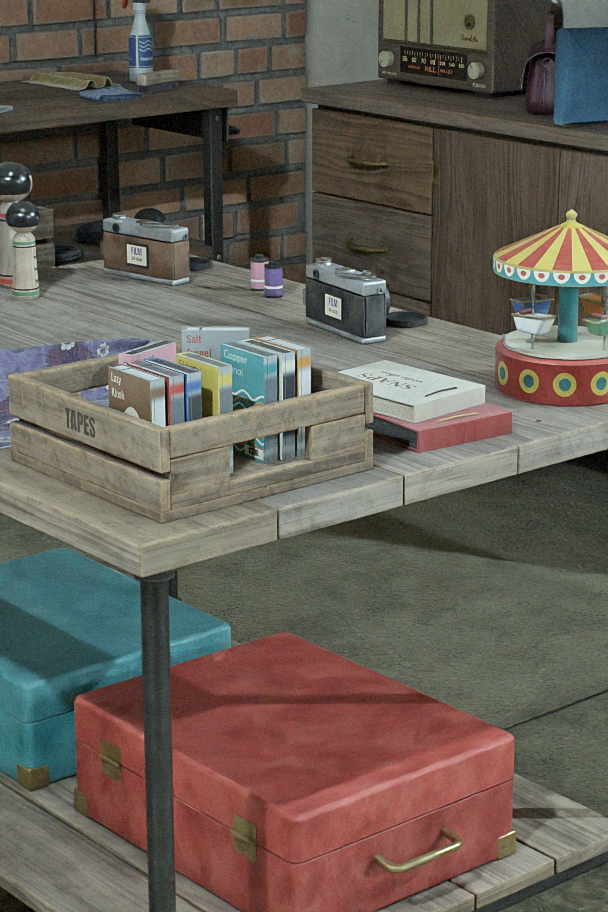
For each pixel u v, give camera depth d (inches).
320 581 151.87
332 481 81.91
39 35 187.84
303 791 89.47
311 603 147.72
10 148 188.57
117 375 79.72
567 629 142.94
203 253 183.23
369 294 101.73
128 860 96.14
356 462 82.70
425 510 166.92
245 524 77.88
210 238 183.47
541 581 151.71
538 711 130.13
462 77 175.51
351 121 177.48
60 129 191.91
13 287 111.89
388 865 89.96
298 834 87.38
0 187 112.56
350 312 102.81
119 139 195.82
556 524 163.59
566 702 131.41
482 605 147.24
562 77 157.19
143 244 115.42
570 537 160.71
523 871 94.99
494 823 95.16
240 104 203.85
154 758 79.85
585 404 91.84
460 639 141.31
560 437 87.92
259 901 90.12
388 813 90.51
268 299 111.71
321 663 102.70
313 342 102.85
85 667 103.42
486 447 86.12
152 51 185.44
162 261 114.82
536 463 87.33
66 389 85.10
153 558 75.46
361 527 163.08
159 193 200.24
